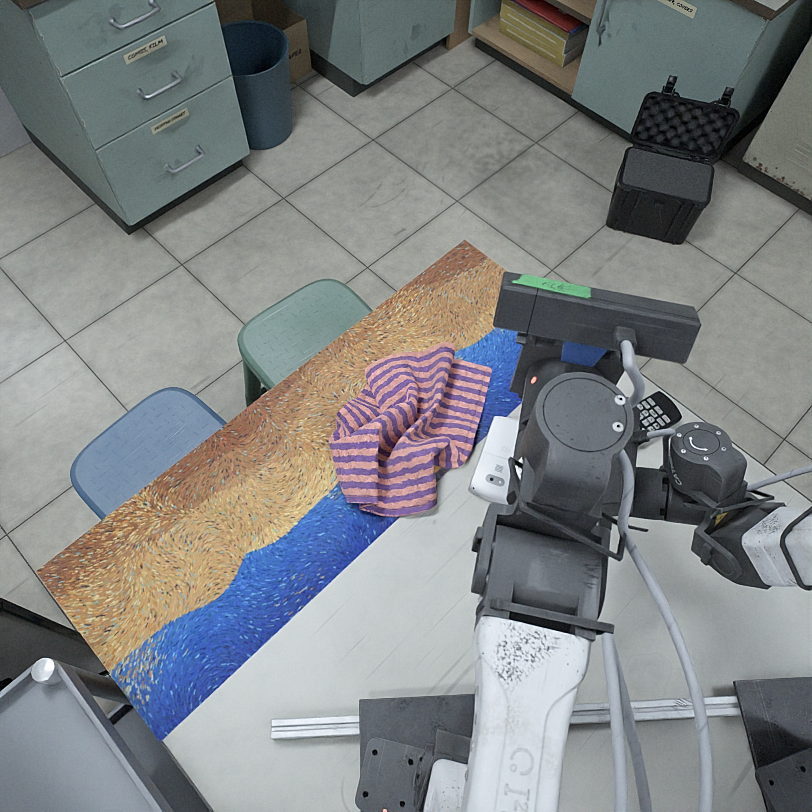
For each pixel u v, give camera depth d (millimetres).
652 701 777
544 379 482
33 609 1560
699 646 827
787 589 862
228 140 2063
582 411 390
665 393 1000
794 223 2182
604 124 2386
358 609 842
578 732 779
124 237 2108
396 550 879
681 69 1979
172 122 1877
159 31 1680
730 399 1861
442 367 963
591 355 448
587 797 748
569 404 392
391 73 2508
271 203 2188
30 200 2177
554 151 2327
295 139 2335
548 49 2379
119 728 1023
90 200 2182
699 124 1961
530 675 381
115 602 840
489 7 2482
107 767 719
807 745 752
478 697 400
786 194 2214
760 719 764
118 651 813
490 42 2465
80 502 1687
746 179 2276
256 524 892
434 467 935
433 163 2289
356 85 2415
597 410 391
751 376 1898
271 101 2146
